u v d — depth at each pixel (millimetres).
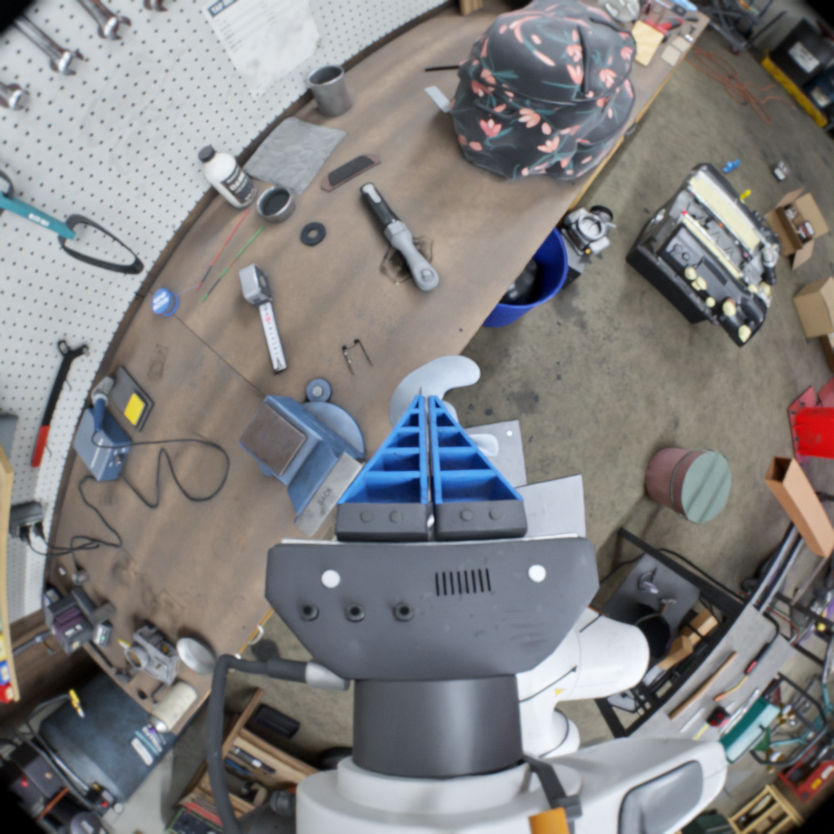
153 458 635
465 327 613
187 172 494
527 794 55
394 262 615
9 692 266
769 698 676
